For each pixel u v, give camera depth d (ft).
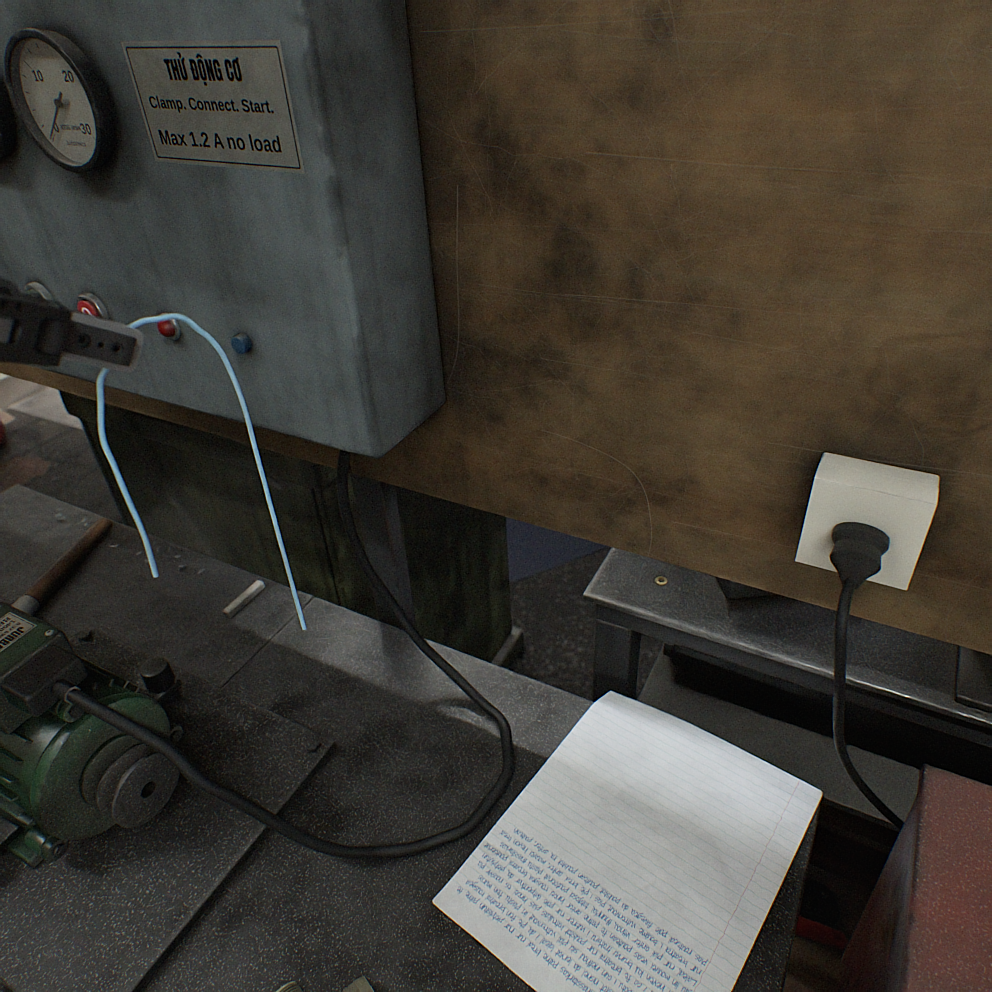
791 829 2.095
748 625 2.332
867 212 1.375
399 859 2.083
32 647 1.946
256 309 1.776
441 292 1.922
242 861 2.081
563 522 2.148
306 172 1.497
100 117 1.629
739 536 1.887
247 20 1.378
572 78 1.494
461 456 2.201
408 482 2.374
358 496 2.580
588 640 6.005
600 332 1.767
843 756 1.683
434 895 1.998
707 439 1.783
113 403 2.954
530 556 6.846
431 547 4.338
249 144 1.525
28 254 2.095
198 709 2.493
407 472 2.351
